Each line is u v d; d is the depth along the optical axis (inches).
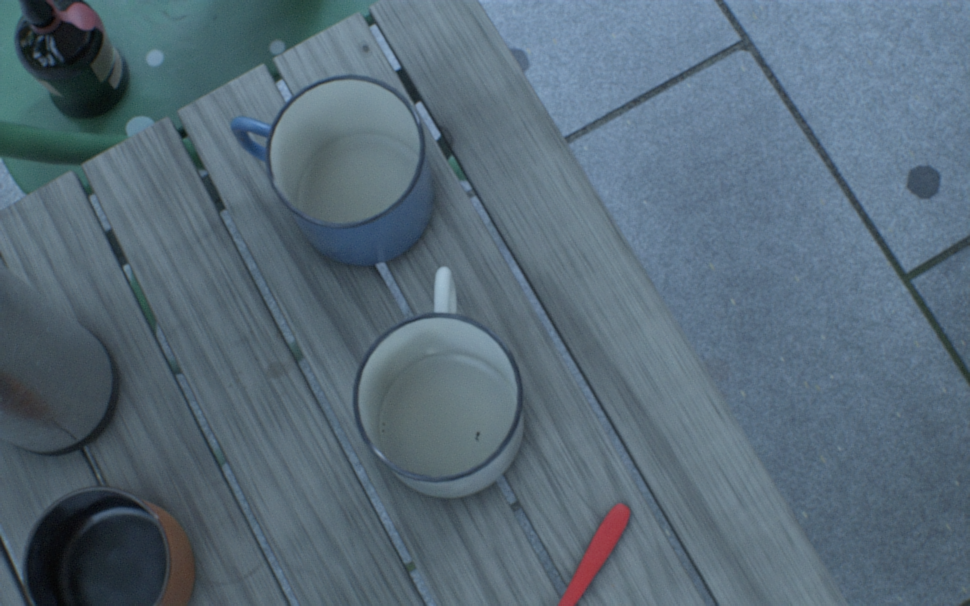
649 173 57.47
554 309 31.78
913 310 55.23
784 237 56.38
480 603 30.17
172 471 31.37
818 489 53.65
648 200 57.16
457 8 33.91
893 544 52.90
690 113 58.04
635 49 58.96
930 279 55.54
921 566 52.60
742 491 30.43
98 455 31.57
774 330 55.40
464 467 30.89
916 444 53.84
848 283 55.70
